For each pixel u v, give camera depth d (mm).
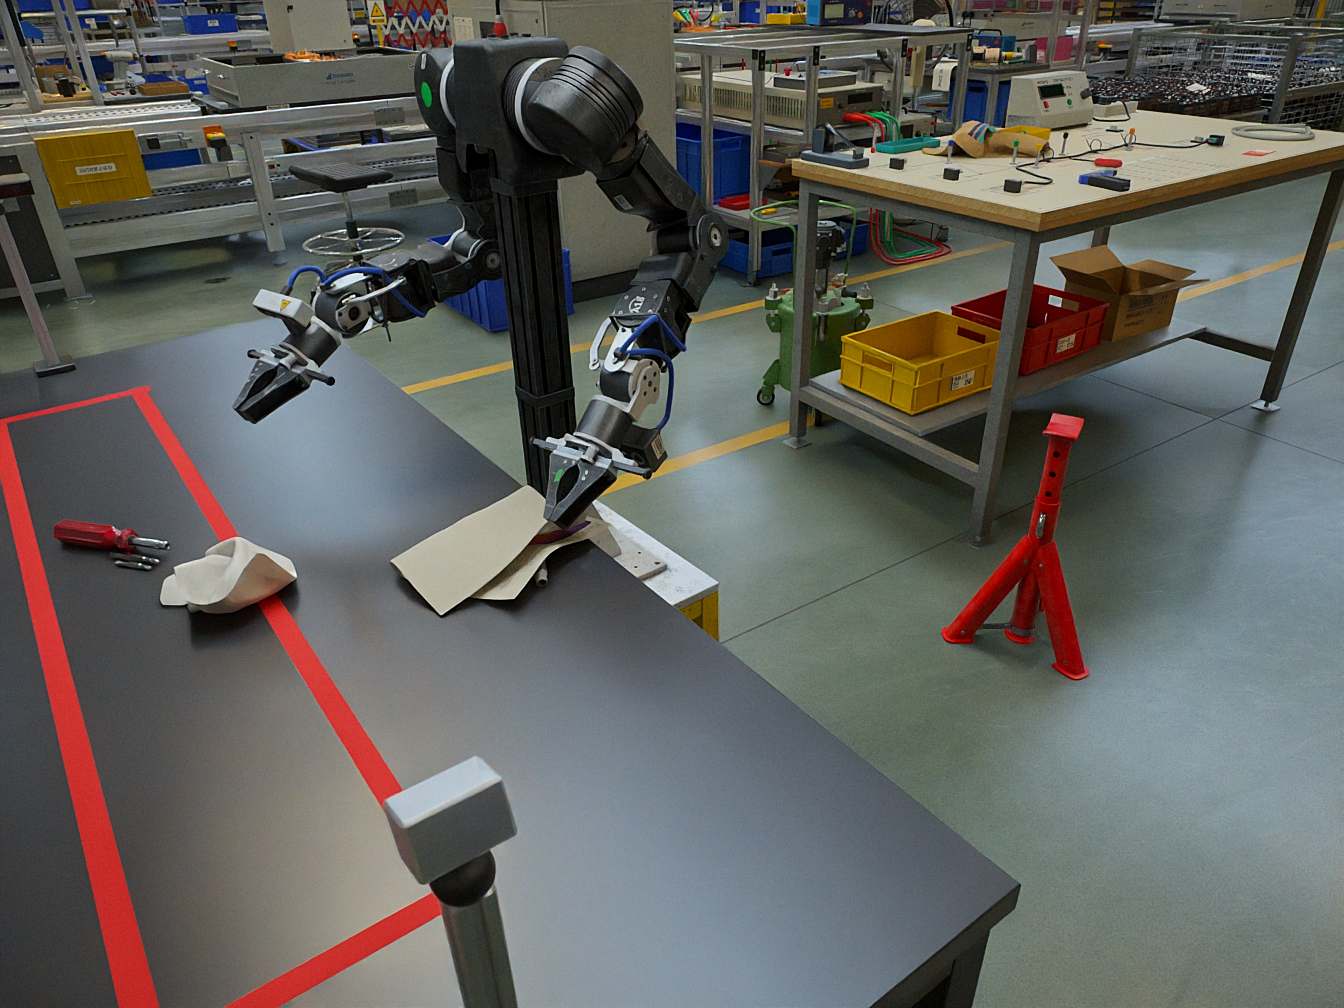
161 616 1008
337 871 716
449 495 1226
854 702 1907
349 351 1701
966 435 2959
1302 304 2881
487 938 401
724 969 640
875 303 4114
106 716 873
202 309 4258
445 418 3159
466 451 1337
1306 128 2676
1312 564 2297
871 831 738
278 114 4640
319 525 1167
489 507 1138
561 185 3929
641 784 786
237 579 972
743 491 2678
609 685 895
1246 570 2281
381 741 837
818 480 2724
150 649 959
